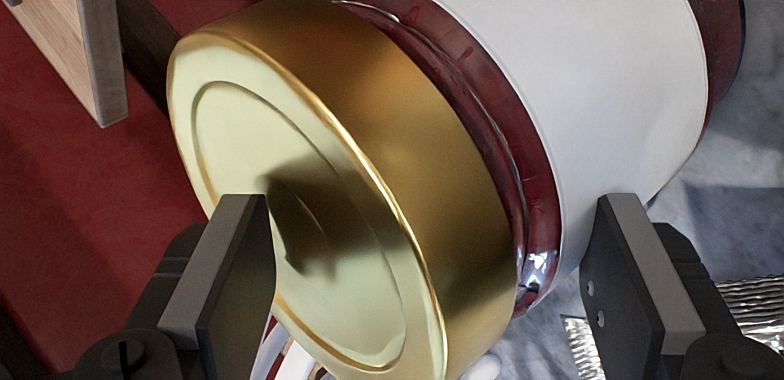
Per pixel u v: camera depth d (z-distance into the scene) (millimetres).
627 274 97
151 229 960
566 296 243
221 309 96
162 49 1158
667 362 87
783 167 159
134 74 1083
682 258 106
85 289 897
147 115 1048
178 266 108
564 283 240
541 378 282
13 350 872
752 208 171
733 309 128
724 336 83
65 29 538
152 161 1012
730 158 168
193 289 96
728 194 174
